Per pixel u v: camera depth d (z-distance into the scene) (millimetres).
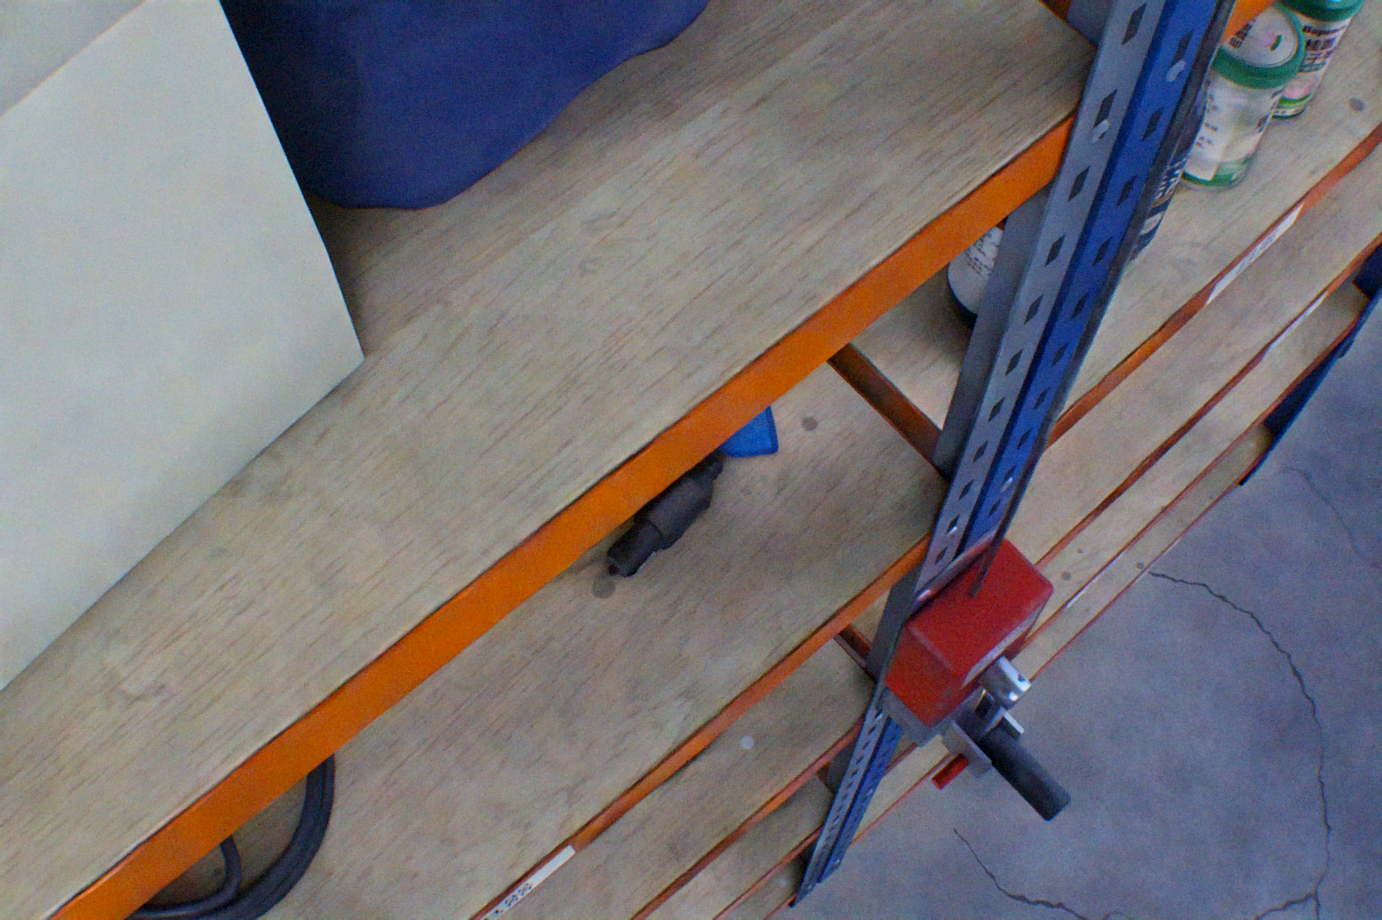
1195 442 1845
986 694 1207
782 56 583
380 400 524
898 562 931
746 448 954
